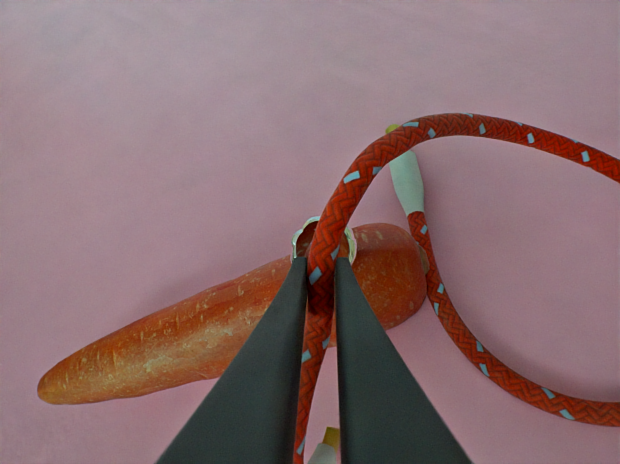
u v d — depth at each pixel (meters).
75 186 0.265
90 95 0.305
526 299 0.169
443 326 0.168
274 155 0.235
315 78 0.254
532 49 0.223
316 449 0.149
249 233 0.216
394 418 0.062
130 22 0.335
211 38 0.298
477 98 0.218
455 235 0.188
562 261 0.172
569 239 0.175
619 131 0.190
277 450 0.058
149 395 0.191
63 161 0.279
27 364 0.215
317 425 0.167
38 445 0.193
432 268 0.175
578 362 0.154
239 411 0.063
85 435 0.190
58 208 0.260
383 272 0.148
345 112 0.236
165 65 0.298
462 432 0.154
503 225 0.185
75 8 0.367
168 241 0.227
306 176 0.223
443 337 0.170
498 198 0.191
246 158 0.240
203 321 0.158
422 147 0.213
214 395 0.067
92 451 0.186
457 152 0.207
